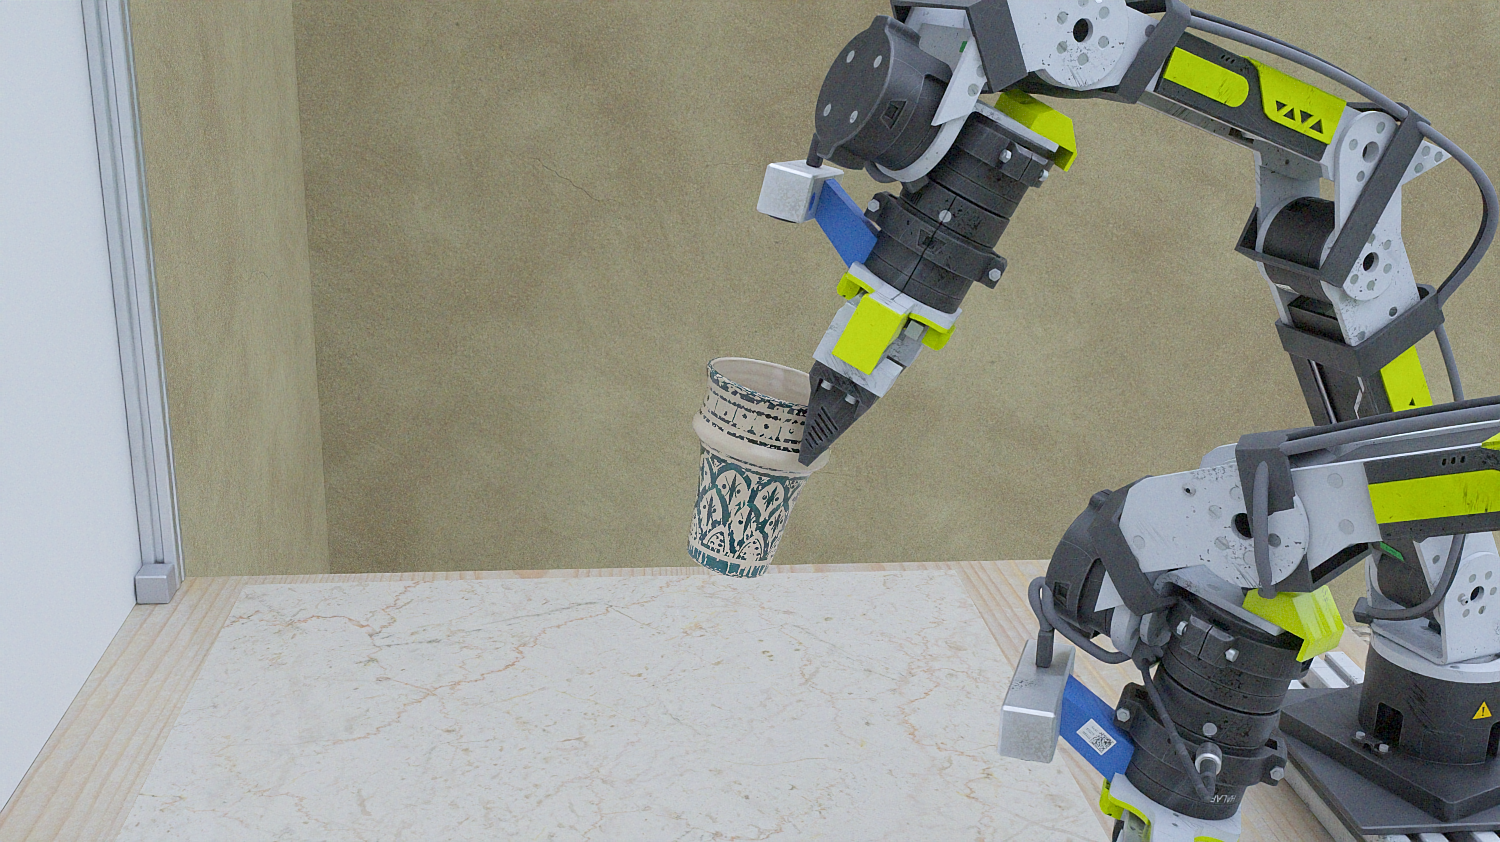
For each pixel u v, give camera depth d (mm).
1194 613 699
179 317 2001
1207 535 680
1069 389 3131
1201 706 704
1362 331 912
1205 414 3175
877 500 3166
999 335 3081
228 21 2287
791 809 1084
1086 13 766
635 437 3075
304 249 2863
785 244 2984
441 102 2842
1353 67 2982
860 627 1366
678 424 3075
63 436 1195
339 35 2789
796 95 2898
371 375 2987
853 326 745
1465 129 3041
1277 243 918
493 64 2830
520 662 1288
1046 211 3012
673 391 3053
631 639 1333
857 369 773
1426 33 2975
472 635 1334
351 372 2981
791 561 3190
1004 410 3131
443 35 2806
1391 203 884
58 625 1179
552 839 1042
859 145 757
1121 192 3015
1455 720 1033
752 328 3029
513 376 3014
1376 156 871
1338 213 872
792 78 2888
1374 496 625
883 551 3202
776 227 2972
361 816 1064
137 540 1388
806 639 1340
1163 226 3044
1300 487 651
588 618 1371
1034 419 3143
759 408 819
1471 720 1032
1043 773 1138
